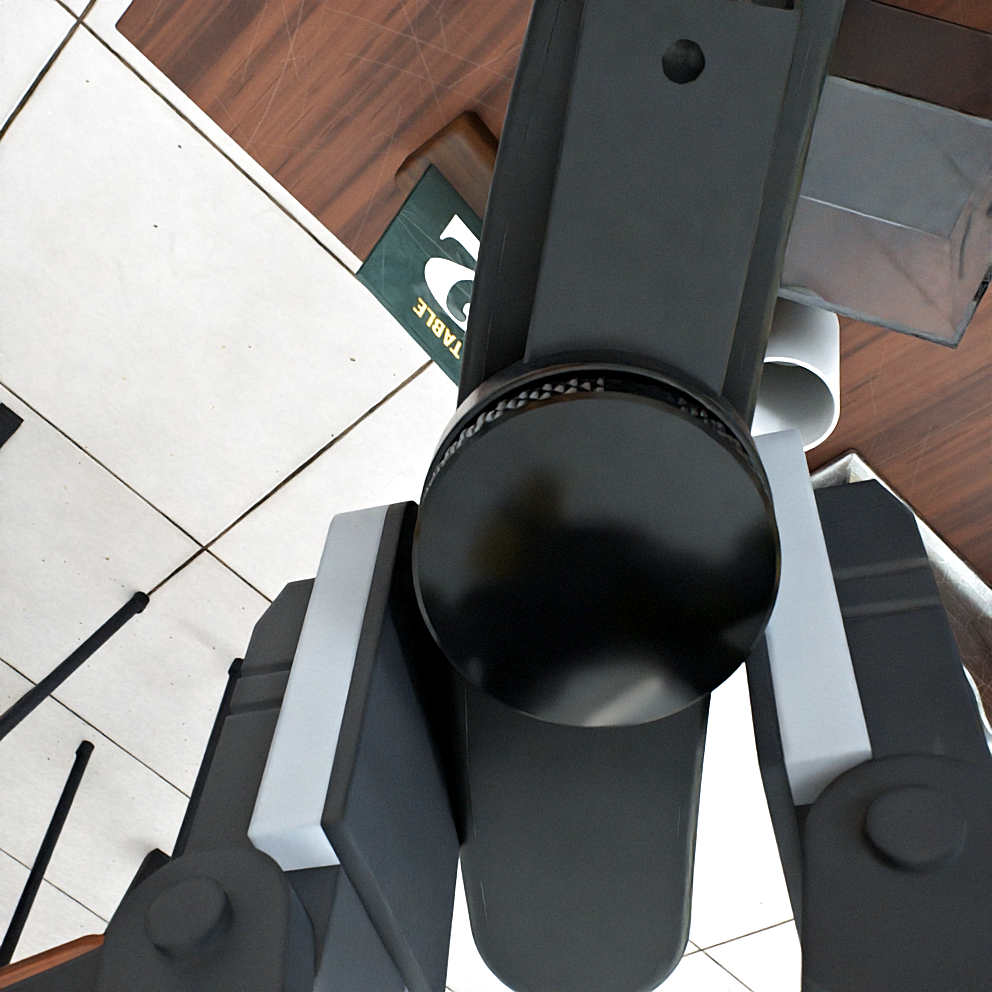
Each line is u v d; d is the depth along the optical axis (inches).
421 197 19.07
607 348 3.37
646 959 4.34
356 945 3.39
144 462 69.03
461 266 19.12
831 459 22.26
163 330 63.09
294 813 3.35
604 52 3.16
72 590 77.23
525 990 4.42
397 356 60.49
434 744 4.17
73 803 91.99
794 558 3.61
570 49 3.36
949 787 2.83
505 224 3.53
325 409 63.59
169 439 67.52
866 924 2.62
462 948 90.87
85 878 98.18
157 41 20.60
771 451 4.03
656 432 3.05
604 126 3.21
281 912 3.05
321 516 68.19
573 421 3.06
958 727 3.20
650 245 3.29
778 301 20.08
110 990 3.01
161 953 3.05
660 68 3.16
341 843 3.34
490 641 3.26
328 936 3.22
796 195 3.46
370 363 61.15
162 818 90.26
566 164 3.24
